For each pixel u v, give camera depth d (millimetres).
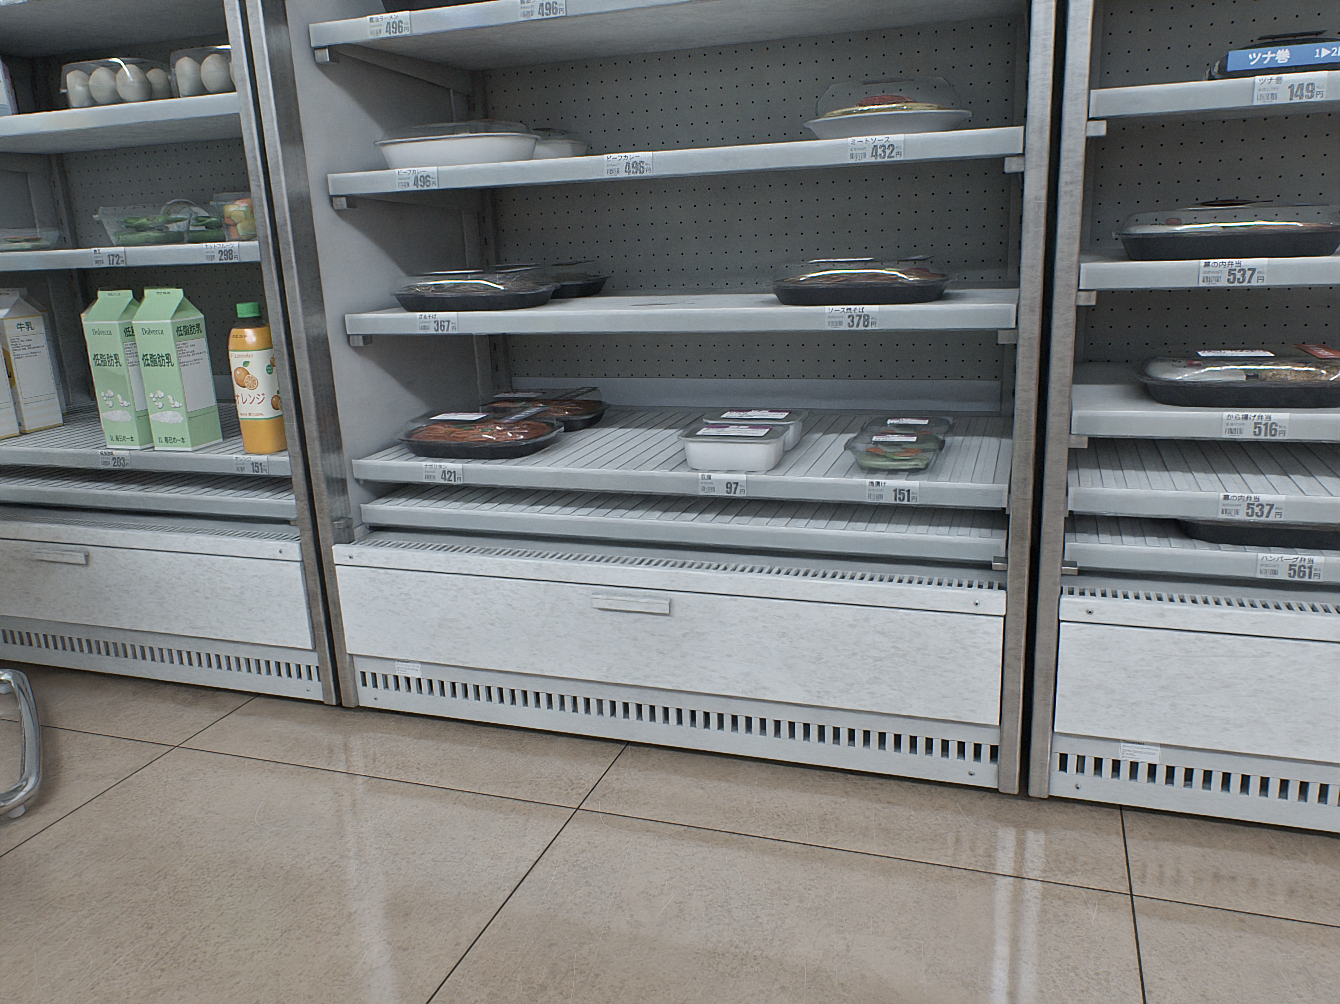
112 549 1541
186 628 1533
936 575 1207
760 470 1272
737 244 1614
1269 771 1092
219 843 1194
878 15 1349
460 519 1406
